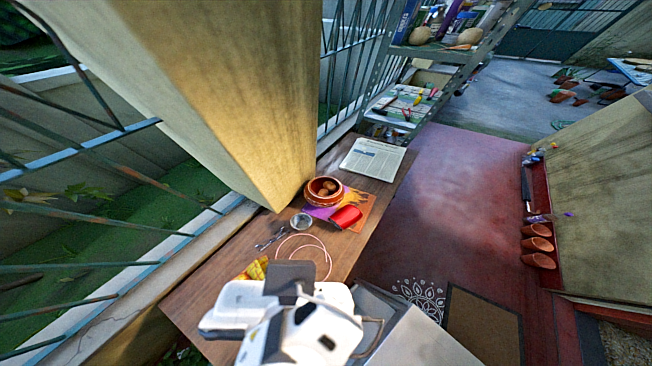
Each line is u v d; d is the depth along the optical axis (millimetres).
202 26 149
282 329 154
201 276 539
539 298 1035
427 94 1140
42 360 399
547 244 1170
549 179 1510
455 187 1600
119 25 121
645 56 3396
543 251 1182
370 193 746
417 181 1653
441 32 675
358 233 624
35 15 166
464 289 1063
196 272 546
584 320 963
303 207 699
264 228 643
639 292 766
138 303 469
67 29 172
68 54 192
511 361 860
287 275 211
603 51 3574
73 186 909
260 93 242
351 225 603
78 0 120
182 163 1757
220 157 317
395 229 1333
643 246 839
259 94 241
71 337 424
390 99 1096
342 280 528
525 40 3959
